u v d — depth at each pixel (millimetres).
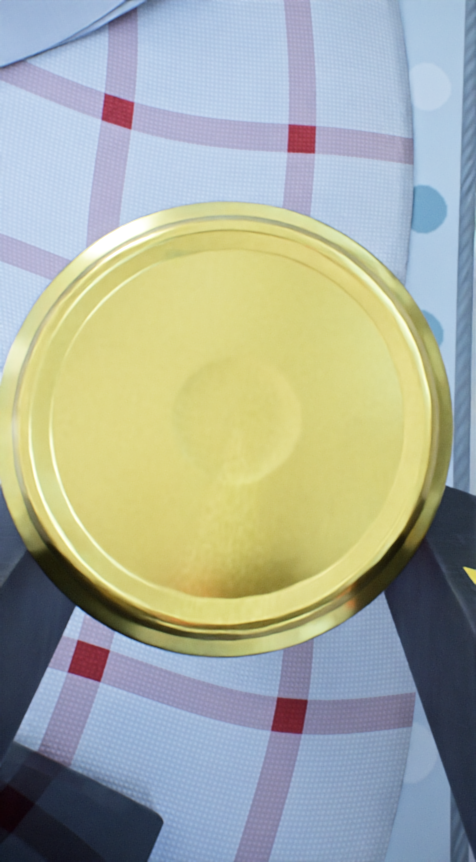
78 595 86
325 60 193
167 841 166
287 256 93
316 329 92
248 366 91
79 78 186
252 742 170
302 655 174
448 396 95
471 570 90
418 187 194
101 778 166
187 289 91
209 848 167
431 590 95
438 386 95
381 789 172
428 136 196
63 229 181
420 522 93
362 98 194
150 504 87
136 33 188
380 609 177
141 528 87
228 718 171
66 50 186
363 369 93
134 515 87
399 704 175
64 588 86
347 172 191
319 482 90
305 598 88
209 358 90
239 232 92
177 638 87
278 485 90
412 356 93
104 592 85
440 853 173
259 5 192
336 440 91
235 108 190
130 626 87
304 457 90
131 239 91
